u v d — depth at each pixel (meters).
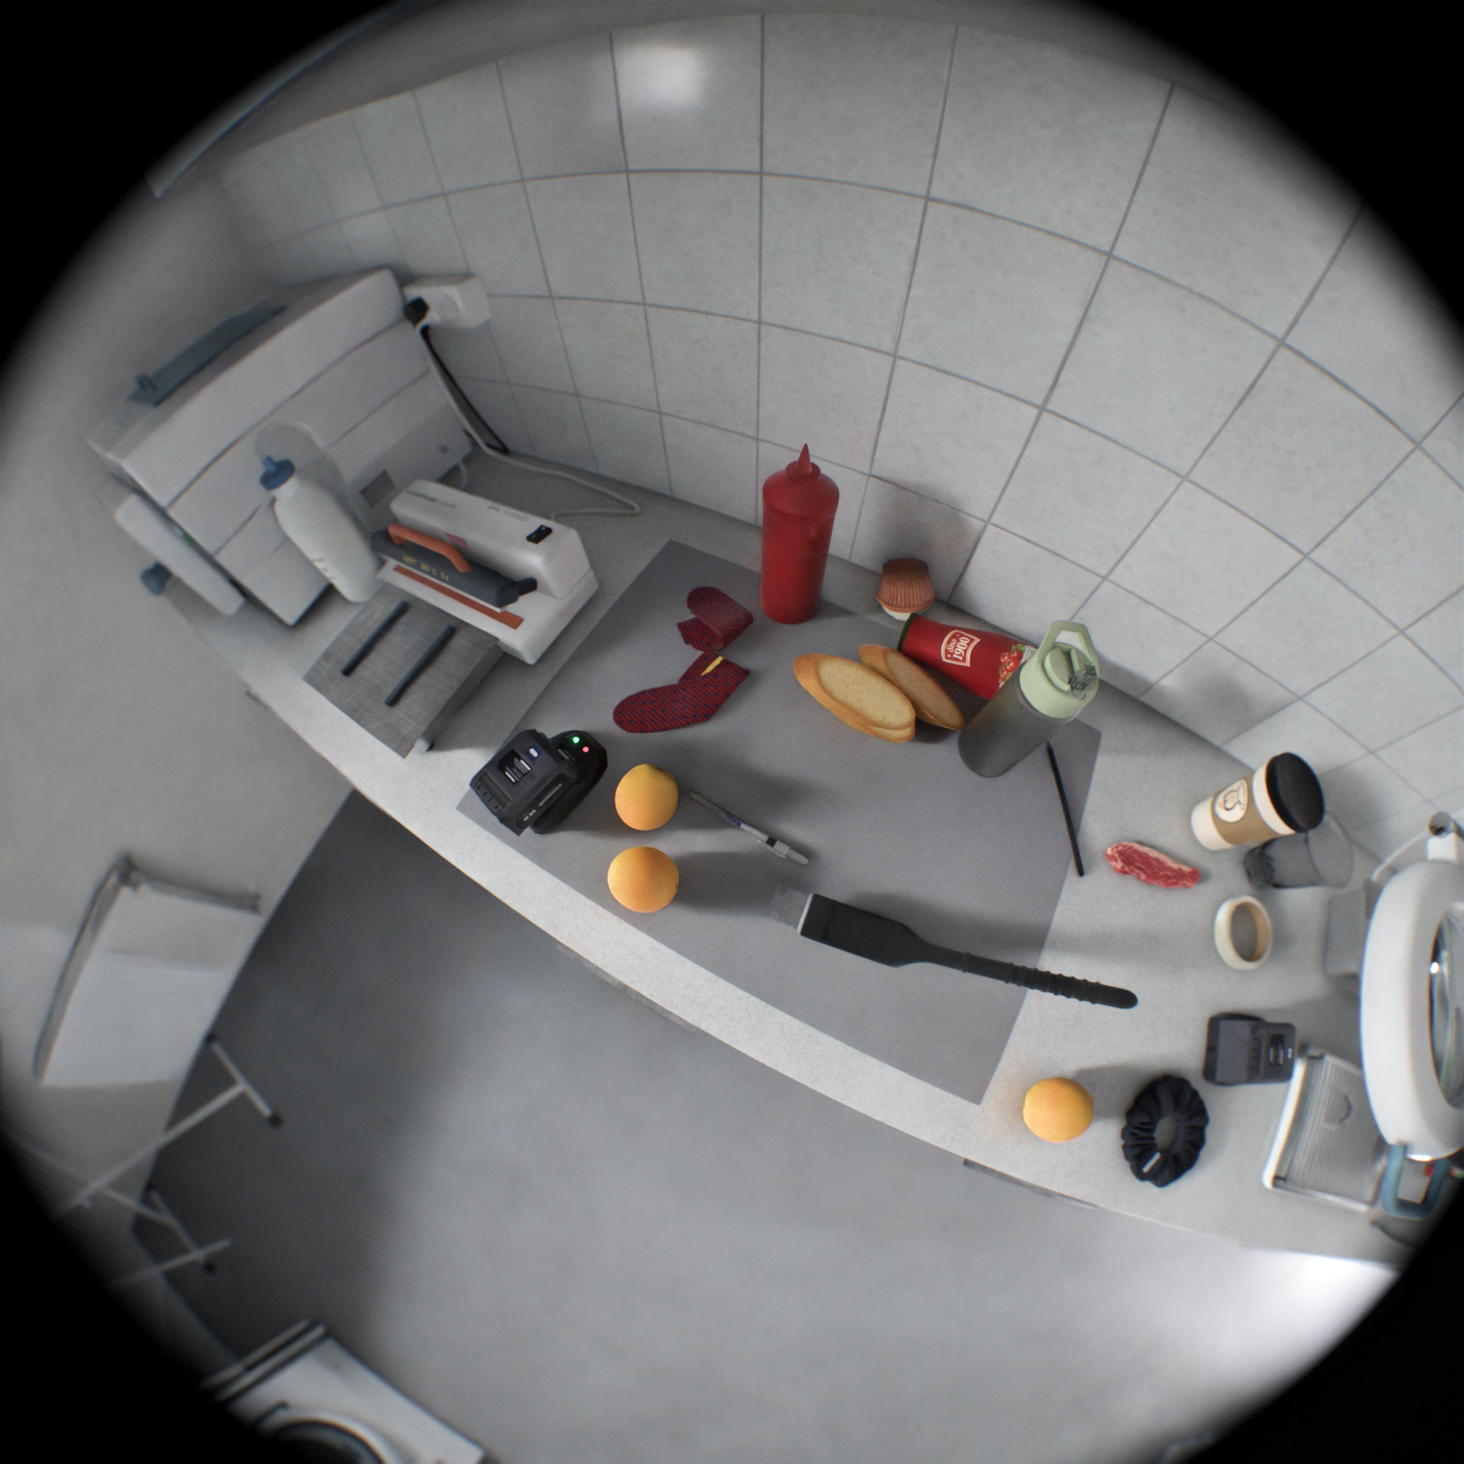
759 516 0.691
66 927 0.662
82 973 0.660
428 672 0.561
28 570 0.435
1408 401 0.165
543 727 0.584
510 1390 0.781
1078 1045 0.435
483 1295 0.912
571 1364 0.838
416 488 0.604
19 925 0.536
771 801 0.546
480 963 1.296
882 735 0.553
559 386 0.628
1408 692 0.319
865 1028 0.453
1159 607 0.471
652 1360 0.856
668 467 0.686
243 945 1.154
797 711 0.589
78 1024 0.645
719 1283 0.960
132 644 0.701
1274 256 0.165
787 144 0.266
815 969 0.477
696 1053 1.212
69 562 0.511
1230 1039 0.381
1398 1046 0.120
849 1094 0.429
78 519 0.496
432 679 0.557
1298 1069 0.385
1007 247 0.274
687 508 0.729
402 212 0.415
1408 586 0.258
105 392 0.432
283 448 0.501
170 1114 1.008
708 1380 0.831
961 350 0.370
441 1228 0.987
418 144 0.320
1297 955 0.449
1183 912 0.483
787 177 0.292
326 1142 1.056
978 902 0.499
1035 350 0.335
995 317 0.329
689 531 0.709
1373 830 0.467
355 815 1.467
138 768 0.797
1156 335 0.268
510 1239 0.991
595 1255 0.986
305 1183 0.994
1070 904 0.495
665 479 0.712
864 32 0.164
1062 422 0.377
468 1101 1.143
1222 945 0.454
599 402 0.627
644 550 0.695
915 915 0.496
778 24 0.173
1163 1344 0.747
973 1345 0.844
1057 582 0.528
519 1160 1.085
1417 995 0.124
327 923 1.324
